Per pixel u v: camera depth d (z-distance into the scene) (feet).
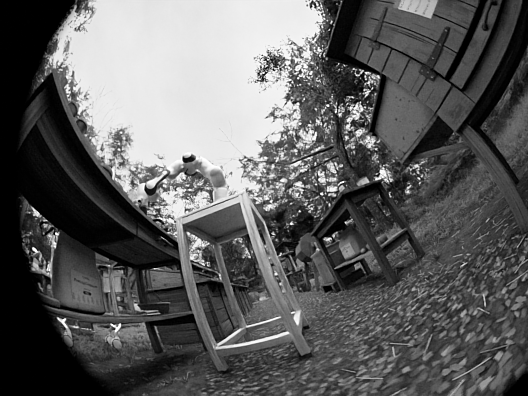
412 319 1.180
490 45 0.531
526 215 0.610
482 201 2.854
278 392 0.683
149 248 2.118
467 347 0.320
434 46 1.124
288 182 43.882
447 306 0.947
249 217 2.407
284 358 1.459
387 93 2.374
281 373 1.060
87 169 0.750
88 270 0.613
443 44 1.012
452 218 4.254
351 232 4.770
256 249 2.153
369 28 1.783
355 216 3.568
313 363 1.166
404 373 0.485
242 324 2.511
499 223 1.305
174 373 0.766
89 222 1.120
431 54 1.206
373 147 40.196
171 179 3.265
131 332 2.501
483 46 0.601
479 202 3.016
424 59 1.323
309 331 2.346
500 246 0.927
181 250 2.053
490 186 3.123
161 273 3.534
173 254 2.817
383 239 3.714
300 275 11.168
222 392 0.613
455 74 1.067
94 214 1.147
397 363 0.641
